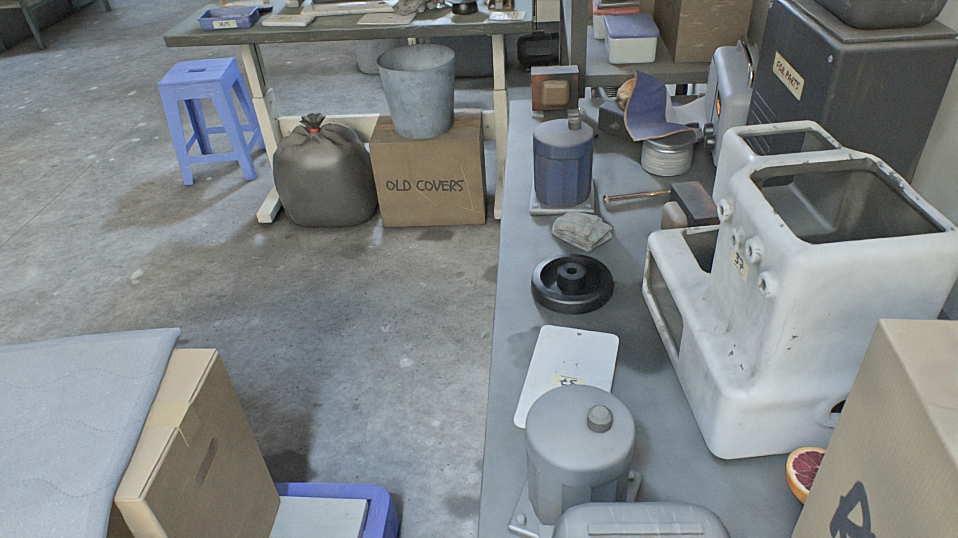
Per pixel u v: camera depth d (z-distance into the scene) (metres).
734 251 0.654
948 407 0.381
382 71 2.252
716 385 0.672
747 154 0.697
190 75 2.755
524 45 3.702
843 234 0.724
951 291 0.894
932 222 0.589
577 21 1.472
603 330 0.883
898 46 0.754
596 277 0.952
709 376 0.690
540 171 1.095
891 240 0.557
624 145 1.300
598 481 0.573
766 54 0.977
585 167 1.082
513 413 0.779
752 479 0.690
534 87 1.408
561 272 0.934
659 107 1.261
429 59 2.432
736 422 0.668
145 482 0.932
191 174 2.929
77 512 0.894
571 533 0.476
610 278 0.932
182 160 2.889
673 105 1.353
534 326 0.898
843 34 0.772
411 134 2.364
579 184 1.092
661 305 0.898
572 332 0.877
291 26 2.137
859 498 0.465
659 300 0.907
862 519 0.460
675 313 0.884
